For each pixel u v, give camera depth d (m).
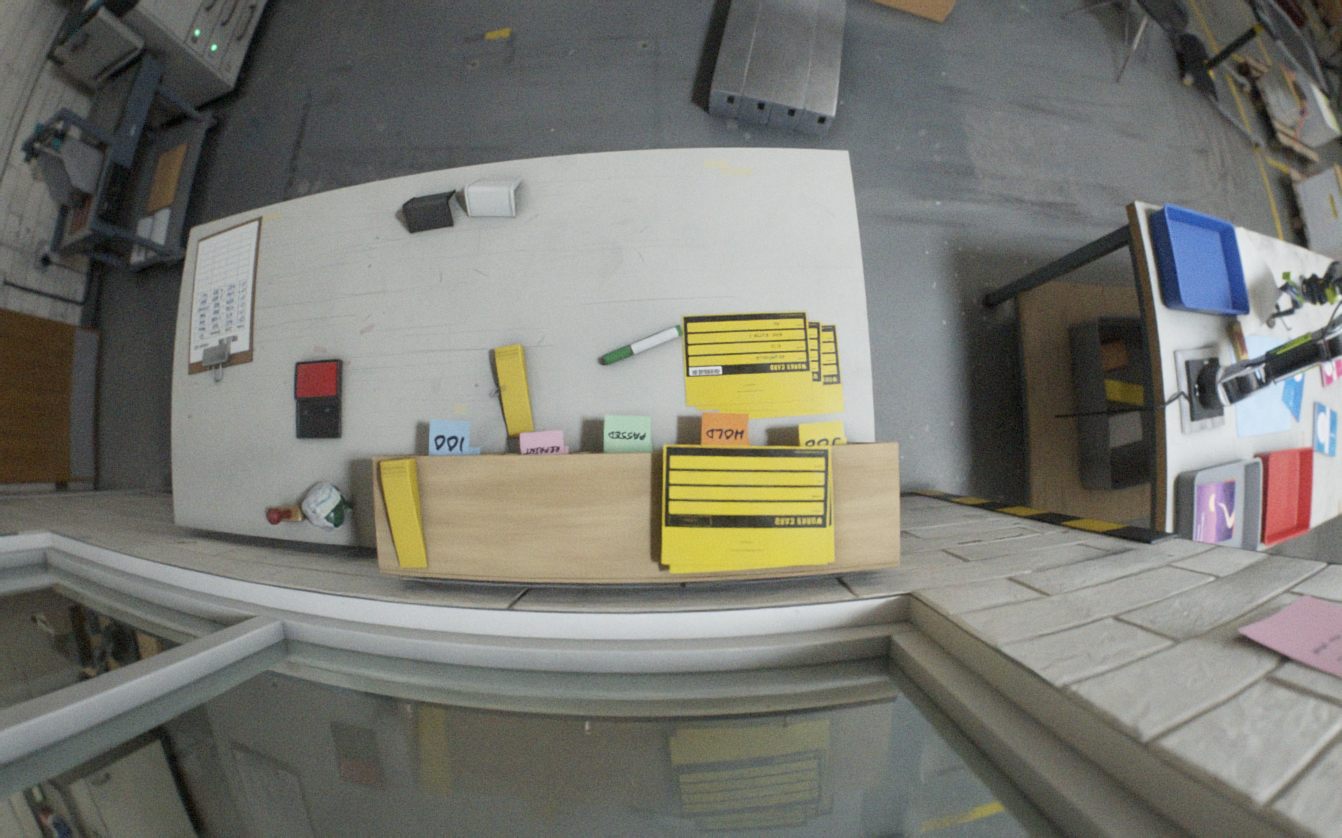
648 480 0.702
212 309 0.910
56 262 1.482
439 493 0.701
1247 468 0.900
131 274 1.723
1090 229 1.834
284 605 0.657
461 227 0.923
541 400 0.900
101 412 1.778
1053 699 0.335
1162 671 0.297
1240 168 1.879
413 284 0.915
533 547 0.696
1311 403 0.929
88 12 0.899
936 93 1.872
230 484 0.888
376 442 0.895
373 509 0.886
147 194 1.727
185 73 1.553
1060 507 1.536
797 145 1.849
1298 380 0.931
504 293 0.913
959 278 1.814
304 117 1.873
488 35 1.891
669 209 0.924
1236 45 1.521
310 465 0.891
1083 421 1.525
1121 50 1.916
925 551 0.885
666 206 0.924
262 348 0.908
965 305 1.807
